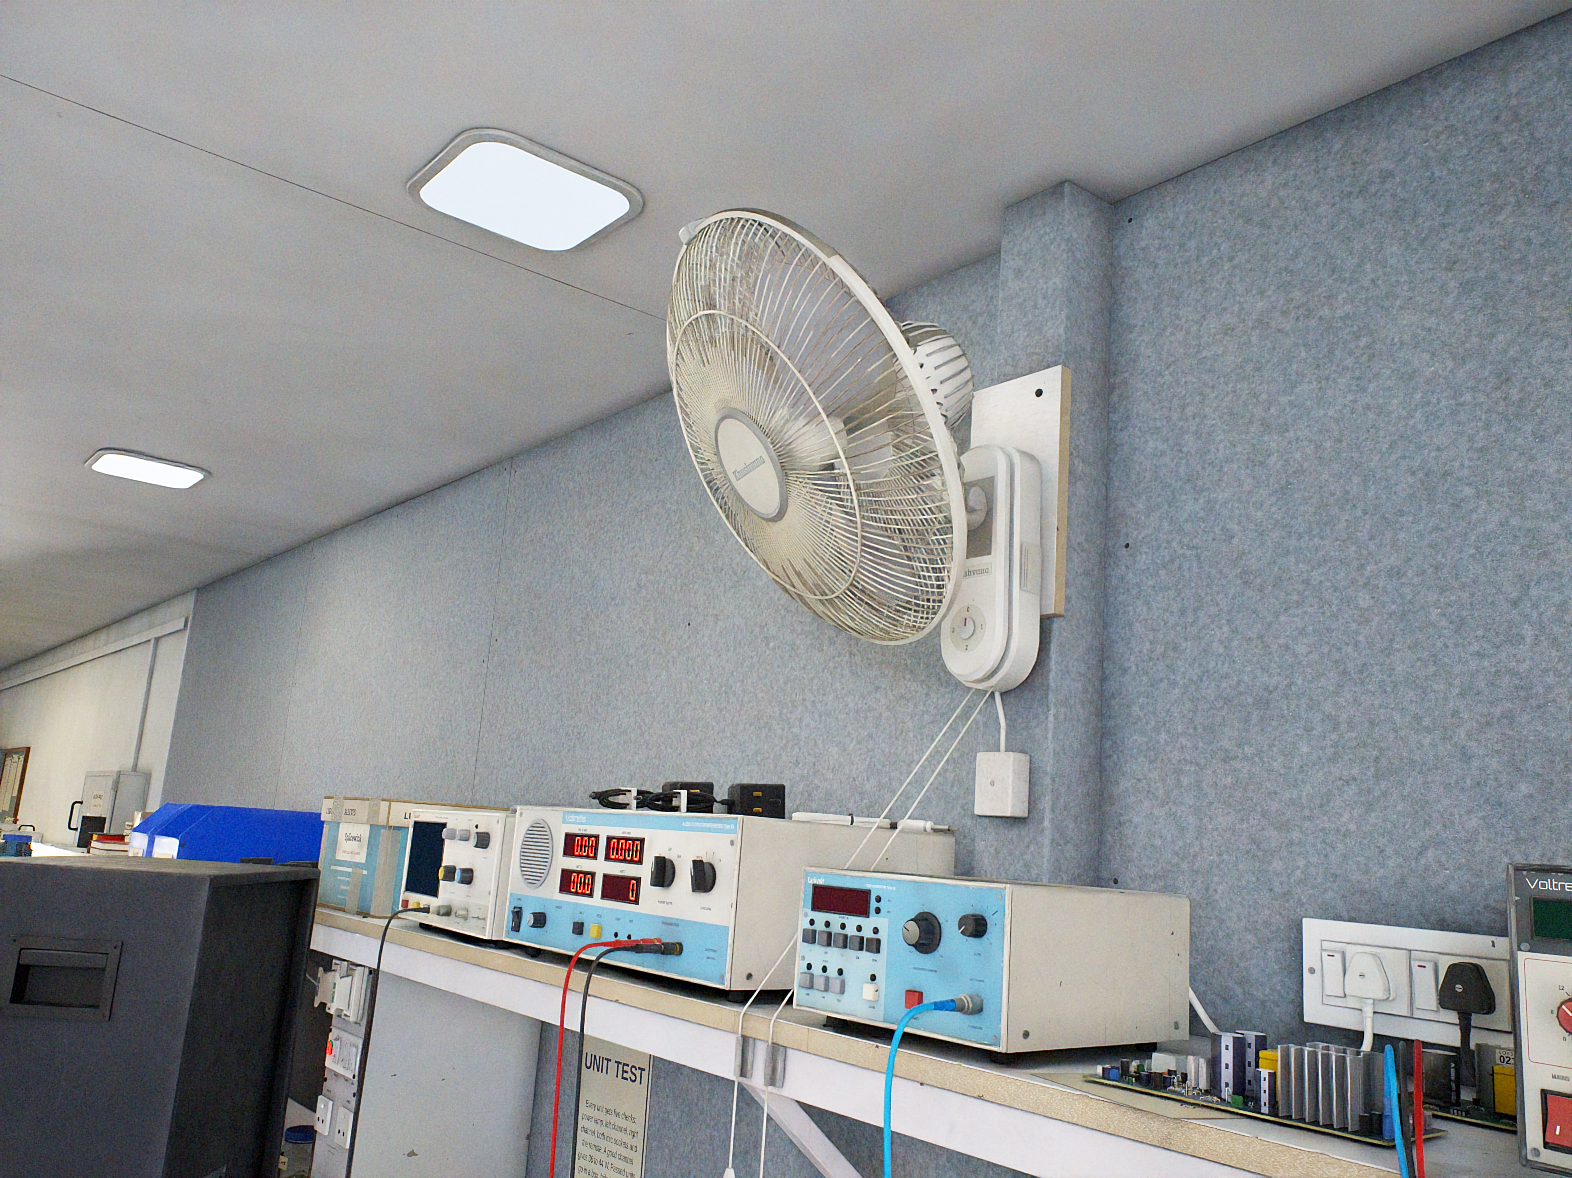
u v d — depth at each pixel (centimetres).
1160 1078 85.8
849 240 161.0
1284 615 121.4
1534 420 106.8
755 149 141.6
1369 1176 69.7
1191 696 127.7
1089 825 132.8
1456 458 111.3
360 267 179.4
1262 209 131.5
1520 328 109.1
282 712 353.8
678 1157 179.4
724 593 195.4
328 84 135.3
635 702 210.0
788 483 118.8
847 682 169.2
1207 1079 86.3
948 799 151.1
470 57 128.7
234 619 408.9
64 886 154.6
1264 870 118.4
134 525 357.7
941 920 98.5
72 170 158.1
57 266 186.9
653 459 219.6
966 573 133.4
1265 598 123.2
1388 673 112.6
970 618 131.7
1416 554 112.5
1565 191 108.3
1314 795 115.9
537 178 149.7
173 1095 150.4
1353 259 122.5
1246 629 124.2
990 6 115.4
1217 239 135.2
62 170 158.3
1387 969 103.4
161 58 133.0
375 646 307.3
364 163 151.0
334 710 321.6
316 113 141.0
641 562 216.6
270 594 382.9
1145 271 142.1
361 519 330.7
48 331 213.3
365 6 121.9
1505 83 114.0
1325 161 126.8
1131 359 141.4
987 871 133.9
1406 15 112.9
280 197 160.8
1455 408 112.2
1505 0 110.2
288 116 142.1
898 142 138.2
